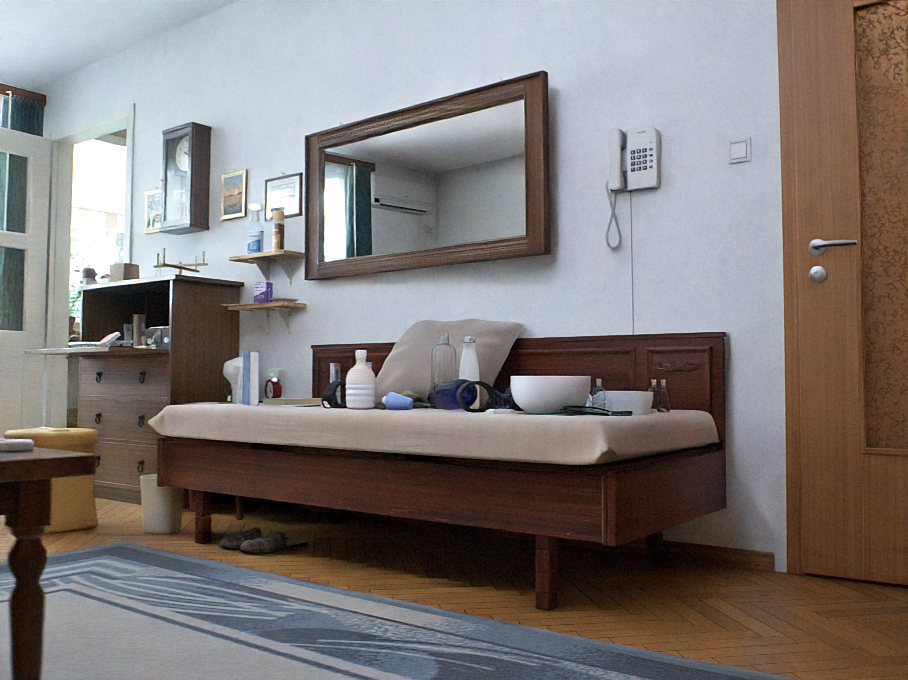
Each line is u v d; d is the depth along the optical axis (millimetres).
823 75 2636
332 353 3841
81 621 2080
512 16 3386
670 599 2351
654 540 2811
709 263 2863
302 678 1700
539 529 2245
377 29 3825
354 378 2827
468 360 2956
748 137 2790
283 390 4099
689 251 2907
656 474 2305
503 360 3128
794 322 2677
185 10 4539
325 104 4006
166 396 3964
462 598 2365
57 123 5520
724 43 2859
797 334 2670
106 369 4281
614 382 3002
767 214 2752
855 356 2550
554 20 3267
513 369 3258
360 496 2632
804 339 2642
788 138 2709
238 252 4344
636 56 3054
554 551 2264
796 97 2683
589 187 3148
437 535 3328
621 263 3059
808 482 2617
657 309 2969
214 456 3067
